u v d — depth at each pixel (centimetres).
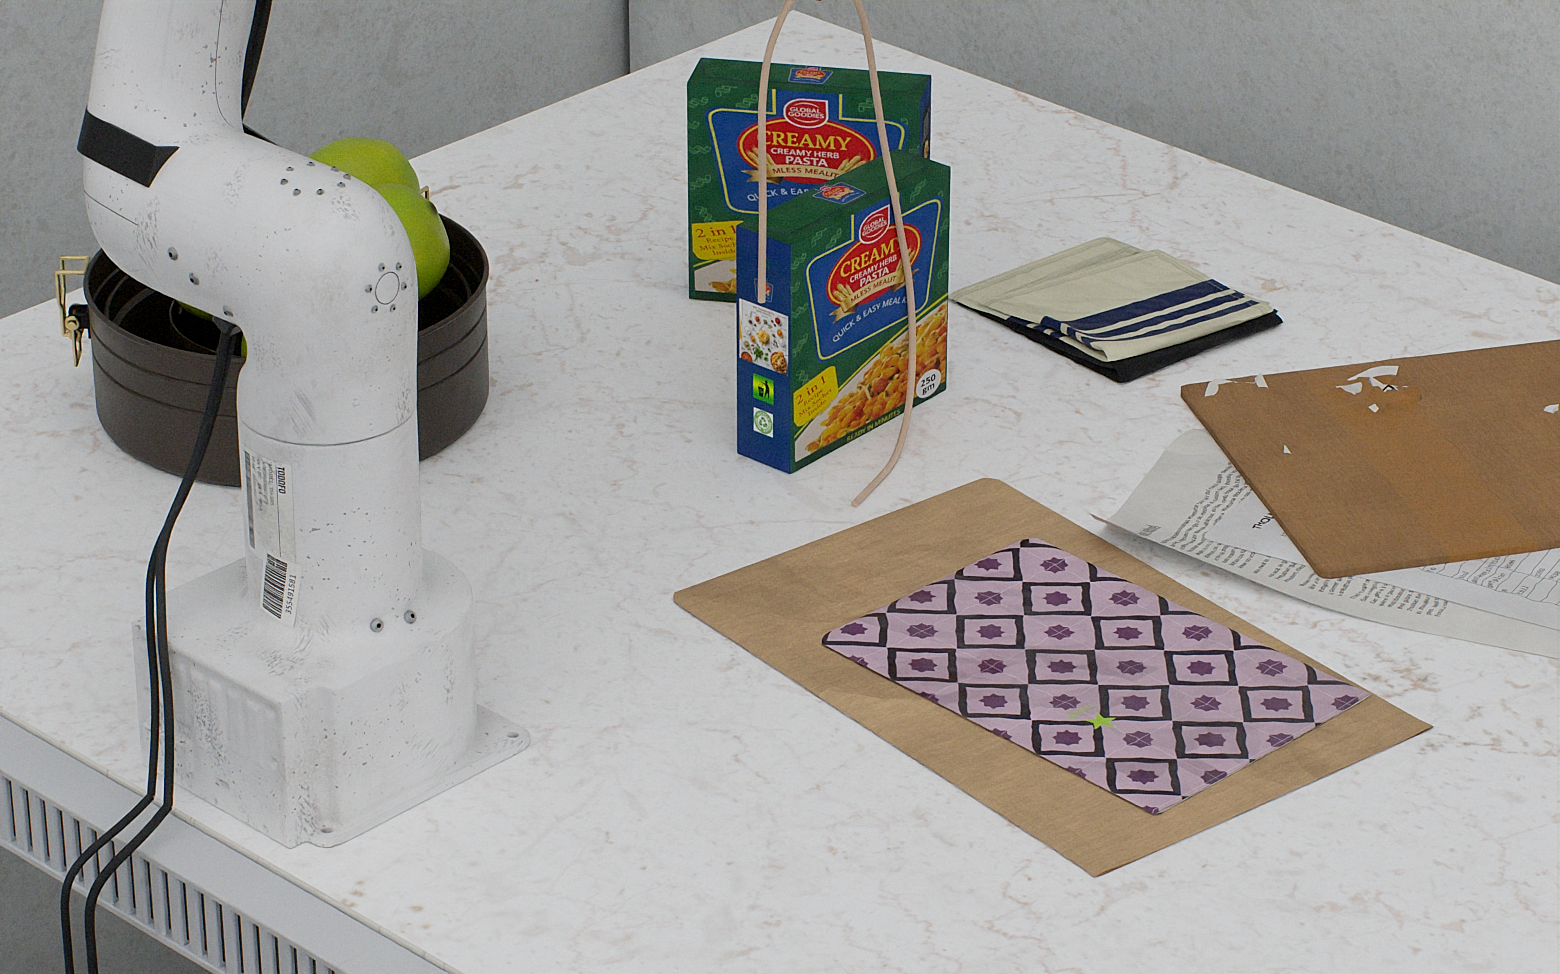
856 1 226.6
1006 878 200.1
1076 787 206.6
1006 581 223.5
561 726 211.5
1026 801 205.4
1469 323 250.2
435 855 201.6
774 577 223.9
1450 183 275.5
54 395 241.7
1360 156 280.2
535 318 250.3
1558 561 225.8
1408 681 215.5
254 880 200.2
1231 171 268.5
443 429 235.1
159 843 202.9
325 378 196.8
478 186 266.1
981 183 266.8
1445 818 204.6
